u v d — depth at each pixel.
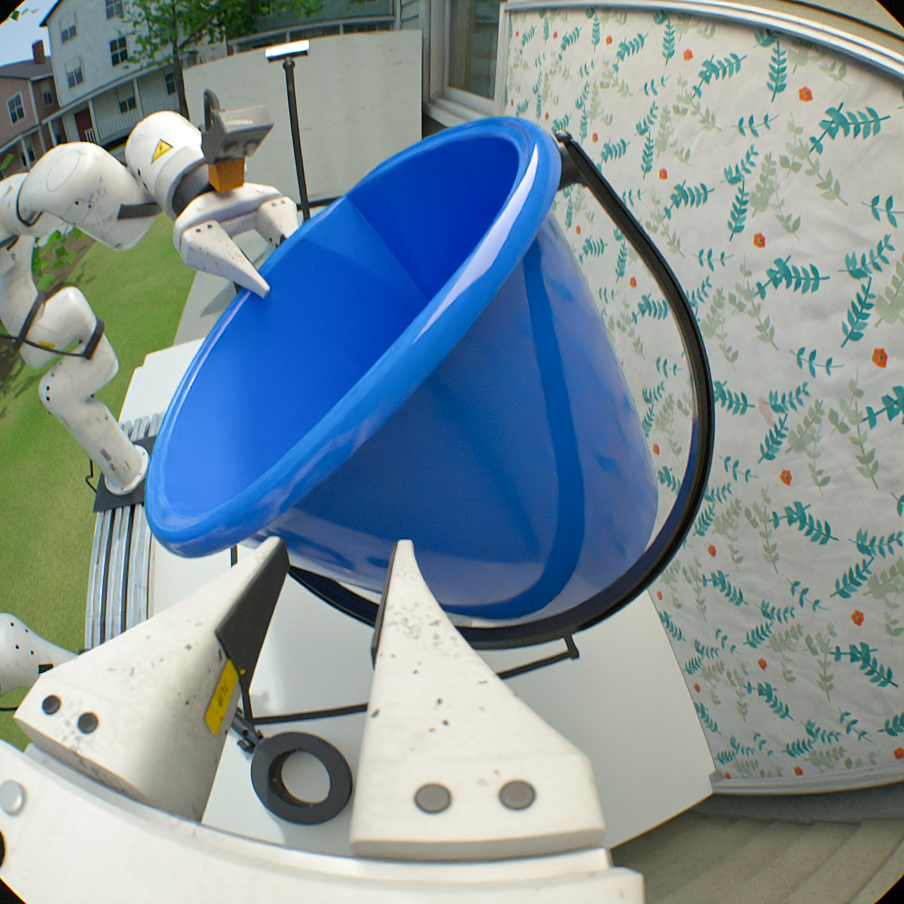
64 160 0.203
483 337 0.124
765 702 0.410
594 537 0.226
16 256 0.357
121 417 0.937
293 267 0.298
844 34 0.105
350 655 0.642
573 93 0.554
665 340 0.559
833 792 0.321
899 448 0.231
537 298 0.137
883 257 0.203
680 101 0.358
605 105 0.495
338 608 0.310
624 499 0.235
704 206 0.404
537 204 0.107
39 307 0.449
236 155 0.248
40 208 0.214
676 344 0.537
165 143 0.253
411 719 0.053
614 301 0.659
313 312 0.322
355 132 1.439
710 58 0.277
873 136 0.154
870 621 0.261
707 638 0.548
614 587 0.233
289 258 0.293
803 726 0.332
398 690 0.059
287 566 0.113
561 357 0.154
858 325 0.254
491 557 0.188
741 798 0.533
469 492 0.153
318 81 1.207
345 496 0.133
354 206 0.292
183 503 0.188
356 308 0.335
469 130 0.192
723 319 0.437
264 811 0.464
